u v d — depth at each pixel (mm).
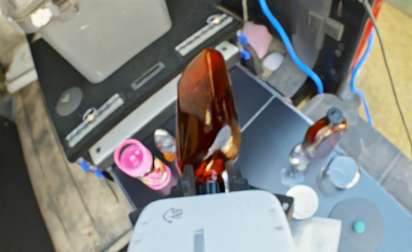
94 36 536
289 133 626
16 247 553
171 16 716
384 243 448
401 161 587
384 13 1875
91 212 752
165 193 630
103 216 737
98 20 514
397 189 563
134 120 675
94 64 592
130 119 680
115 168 711
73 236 726
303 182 562
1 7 389
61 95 676
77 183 814
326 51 654
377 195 500
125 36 596
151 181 577
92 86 656
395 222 460
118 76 647
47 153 912
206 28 640
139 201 635
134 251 124
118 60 636
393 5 1878
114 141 660
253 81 723
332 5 520
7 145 851
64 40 490
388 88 1554
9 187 704
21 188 766
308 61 723
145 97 596
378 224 464
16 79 1142
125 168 514
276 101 676
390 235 451
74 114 625
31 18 392
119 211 733
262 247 113
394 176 580
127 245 678
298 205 509
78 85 675
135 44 636
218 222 137
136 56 666
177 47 631
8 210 627
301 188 524
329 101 727
